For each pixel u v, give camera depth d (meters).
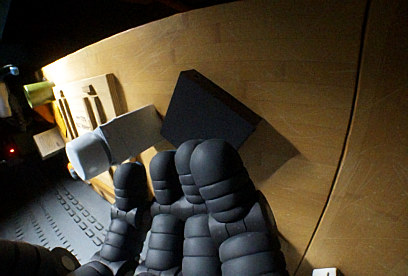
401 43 0.106
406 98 0.115
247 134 0.184
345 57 0.131
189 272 0.061
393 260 0.166
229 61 0.194
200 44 0.204
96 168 0.207
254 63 0.180
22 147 0.744
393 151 0.133
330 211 0.192
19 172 0.869
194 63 0.218
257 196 0.053
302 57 0.152
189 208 0.079
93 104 0.350
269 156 0.212
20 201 0.643
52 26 1.867
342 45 0.129
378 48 0.114
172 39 0.221
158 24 0.223
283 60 0.163
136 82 0.290
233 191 0.052
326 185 0.184
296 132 0.183
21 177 0.819
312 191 0.197
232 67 0.195
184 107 0.216
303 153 0.187
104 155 0.213
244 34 0.173
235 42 0.181
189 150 0.079
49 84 0.523
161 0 0.475
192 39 0.206
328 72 0.145
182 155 0.079
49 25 1.836
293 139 0.188
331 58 0.139
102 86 0.322
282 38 0.155
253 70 0.183
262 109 0.195
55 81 0.526
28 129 0.748
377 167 0.145
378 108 0.129
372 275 0.187
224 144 0.056
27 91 0.465
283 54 0.161
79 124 0.470
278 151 0.203
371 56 0.119
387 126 0.130
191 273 0.060
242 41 0.177
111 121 0.231
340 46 0.130
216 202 0.052
